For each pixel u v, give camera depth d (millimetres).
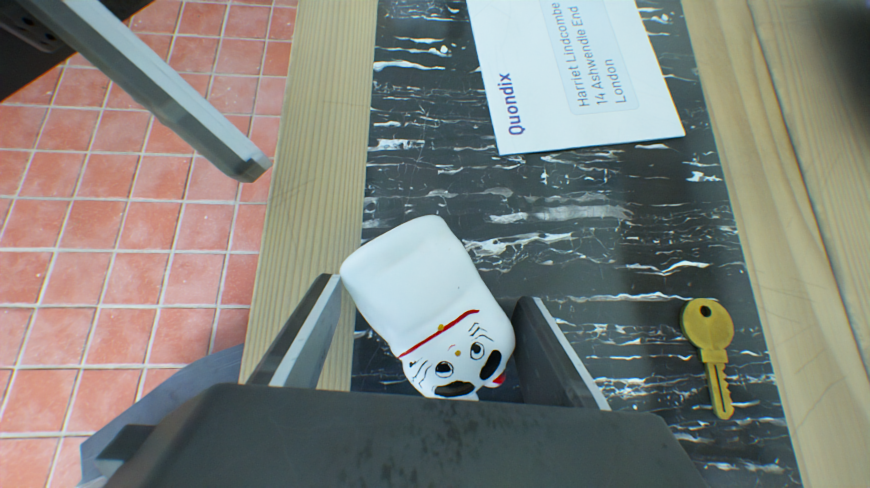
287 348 79
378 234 153
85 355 804
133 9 96
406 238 112
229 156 78
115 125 968
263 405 54
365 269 109
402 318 109
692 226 164
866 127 187
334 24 185
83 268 856
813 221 169
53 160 928
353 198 158
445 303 113
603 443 58
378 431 53
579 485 51
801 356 150
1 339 800
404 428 54
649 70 186
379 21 186
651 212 164
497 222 158
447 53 183
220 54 1055
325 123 168
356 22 186
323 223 153
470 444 54
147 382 794
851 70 198
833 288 160
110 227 887
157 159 947
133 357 807
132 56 67
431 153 166
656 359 145
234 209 924
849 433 142
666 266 157
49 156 931
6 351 794
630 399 140
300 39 181
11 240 863
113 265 862
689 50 194
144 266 866
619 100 179
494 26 187
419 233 114
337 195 158
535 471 52
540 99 176
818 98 191
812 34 204
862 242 168
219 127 76
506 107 173
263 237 150
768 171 176
